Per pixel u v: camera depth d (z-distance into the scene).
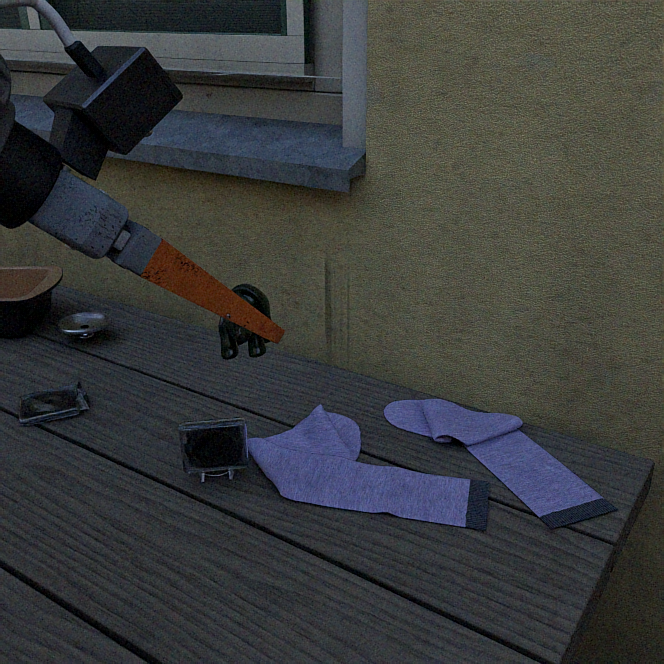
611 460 0.701
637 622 0.810
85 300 1.099
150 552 0.585
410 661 0.486
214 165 0.889
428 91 0.739
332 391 0.830
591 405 0.753
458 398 0.844
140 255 0.367
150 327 1.004
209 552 0.584
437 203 0.775
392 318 0.859
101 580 0.557
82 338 0.955
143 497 0.651
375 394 0.823
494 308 0.778
